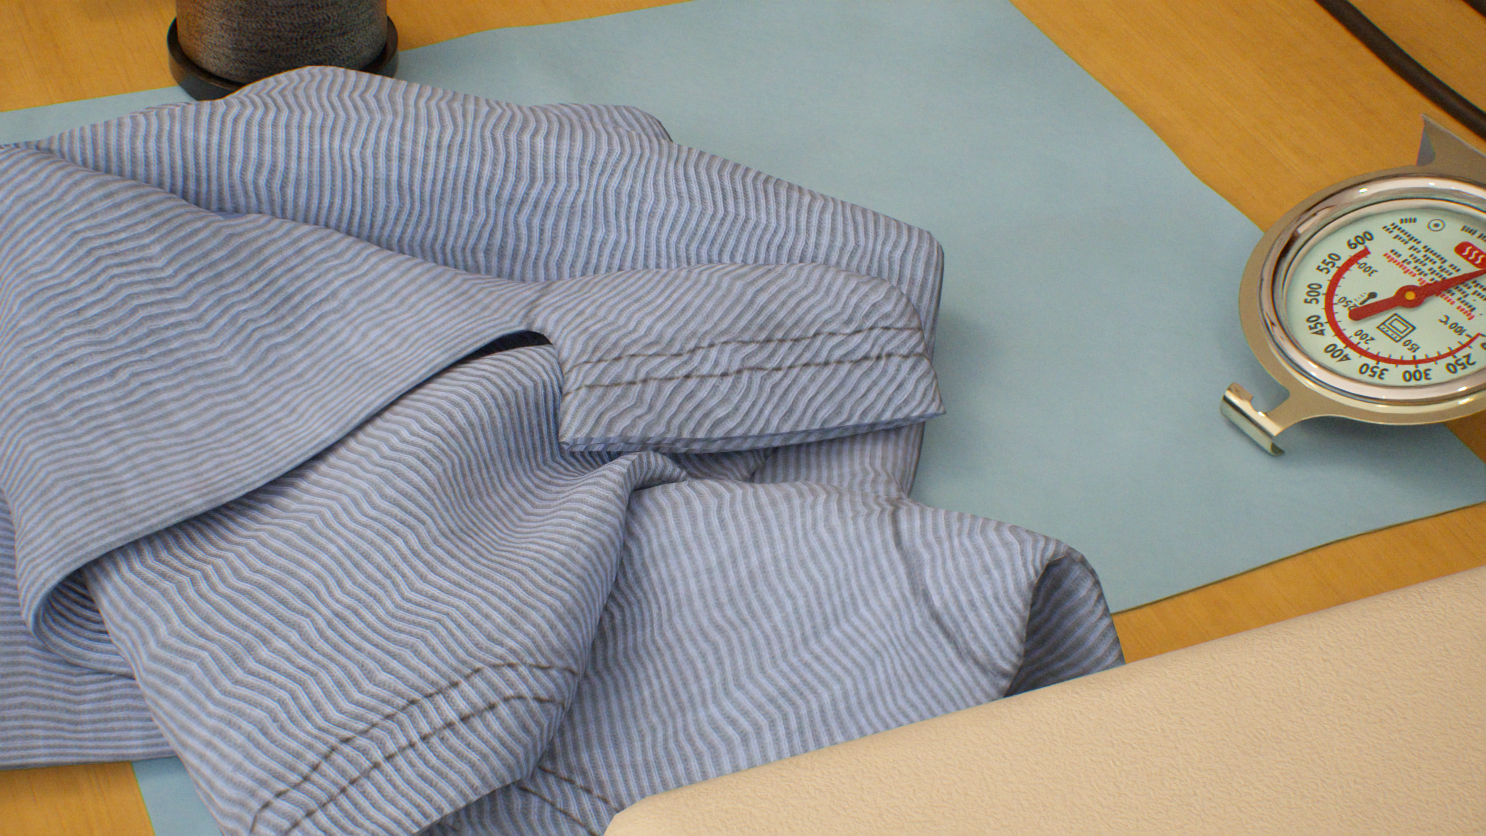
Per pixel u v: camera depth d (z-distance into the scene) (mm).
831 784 282
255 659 395
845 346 471
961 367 506
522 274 489
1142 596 457
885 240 496
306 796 380
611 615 427
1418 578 469
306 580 405
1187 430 497
